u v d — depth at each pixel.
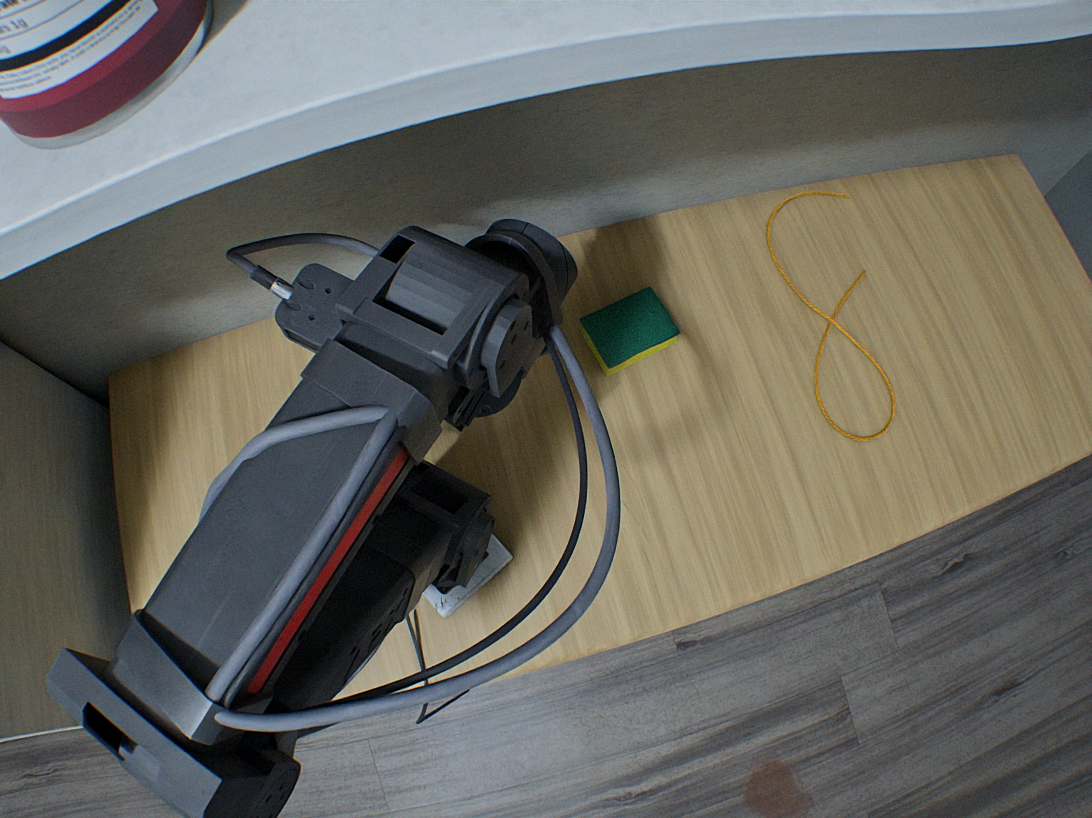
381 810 1.348
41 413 0.587
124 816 1.323
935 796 1.306
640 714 1.409
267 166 0.171
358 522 0.281
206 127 0.156
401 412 0.266
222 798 0.211
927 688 1.392
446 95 0.168
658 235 0.719
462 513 0.472
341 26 0.165
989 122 0.680
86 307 0.567
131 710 0.211
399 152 0.530
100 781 1.349
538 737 1.399
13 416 0.537
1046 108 0.669
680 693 1.420
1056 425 0.644
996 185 0.745
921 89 0.598
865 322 0.685
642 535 0.624
